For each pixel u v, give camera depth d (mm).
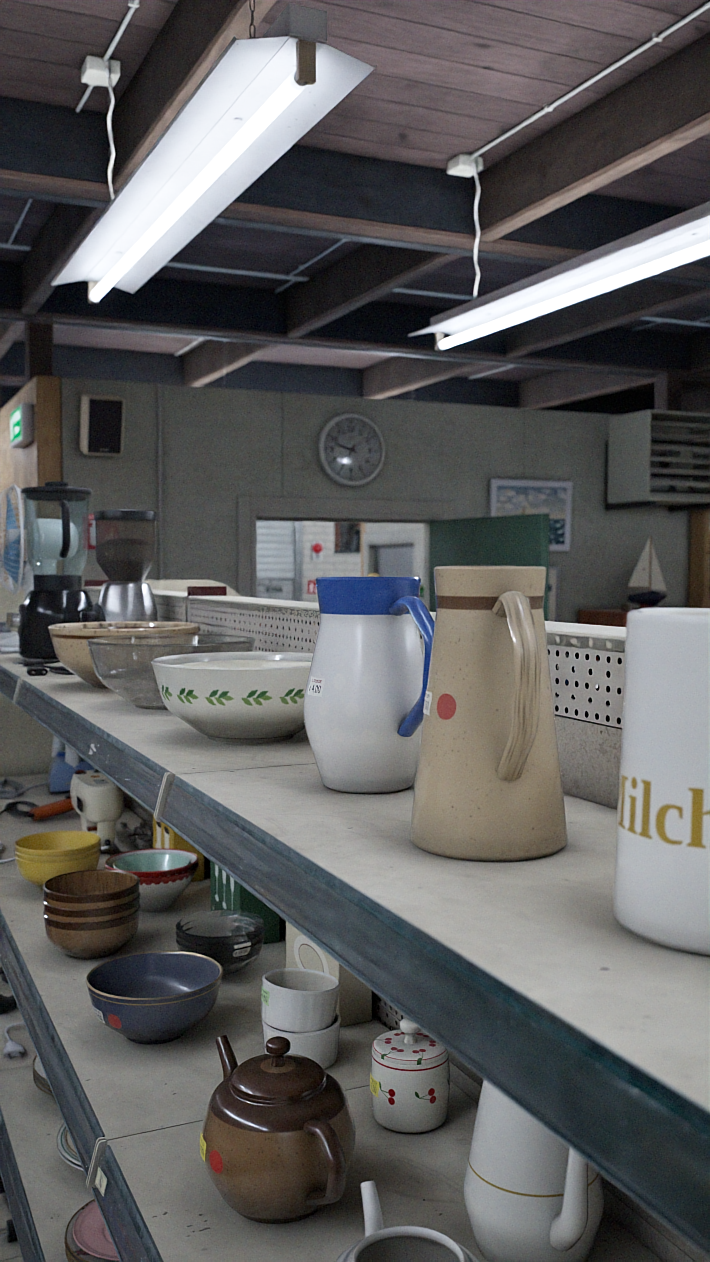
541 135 3265
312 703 1007
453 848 780
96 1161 1084
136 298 4864
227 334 5065
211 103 1823
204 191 2264
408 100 3027
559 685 1022
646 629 608
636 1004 524
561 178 3180
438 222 3554
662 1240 909
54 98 3015
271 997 1237
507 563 4729
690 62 2693
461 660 787
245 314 5070
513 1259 880
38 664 2270
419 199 3522
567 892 704
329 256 4558
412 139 3304
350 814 923
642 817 609
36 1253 1509
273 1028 1289
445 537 5172
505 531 4736
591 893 701
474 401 7517
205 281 4960
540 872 749
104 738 1376
